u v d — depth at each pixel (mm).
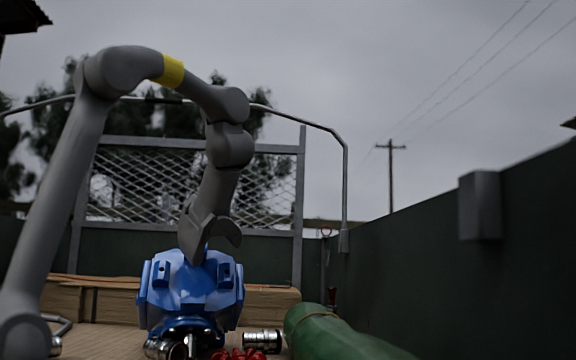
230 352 913
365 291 983
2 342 385
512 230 384
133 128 49338
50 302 1259
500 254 403
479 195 407
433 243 580
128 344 927
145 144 1850
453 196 522
